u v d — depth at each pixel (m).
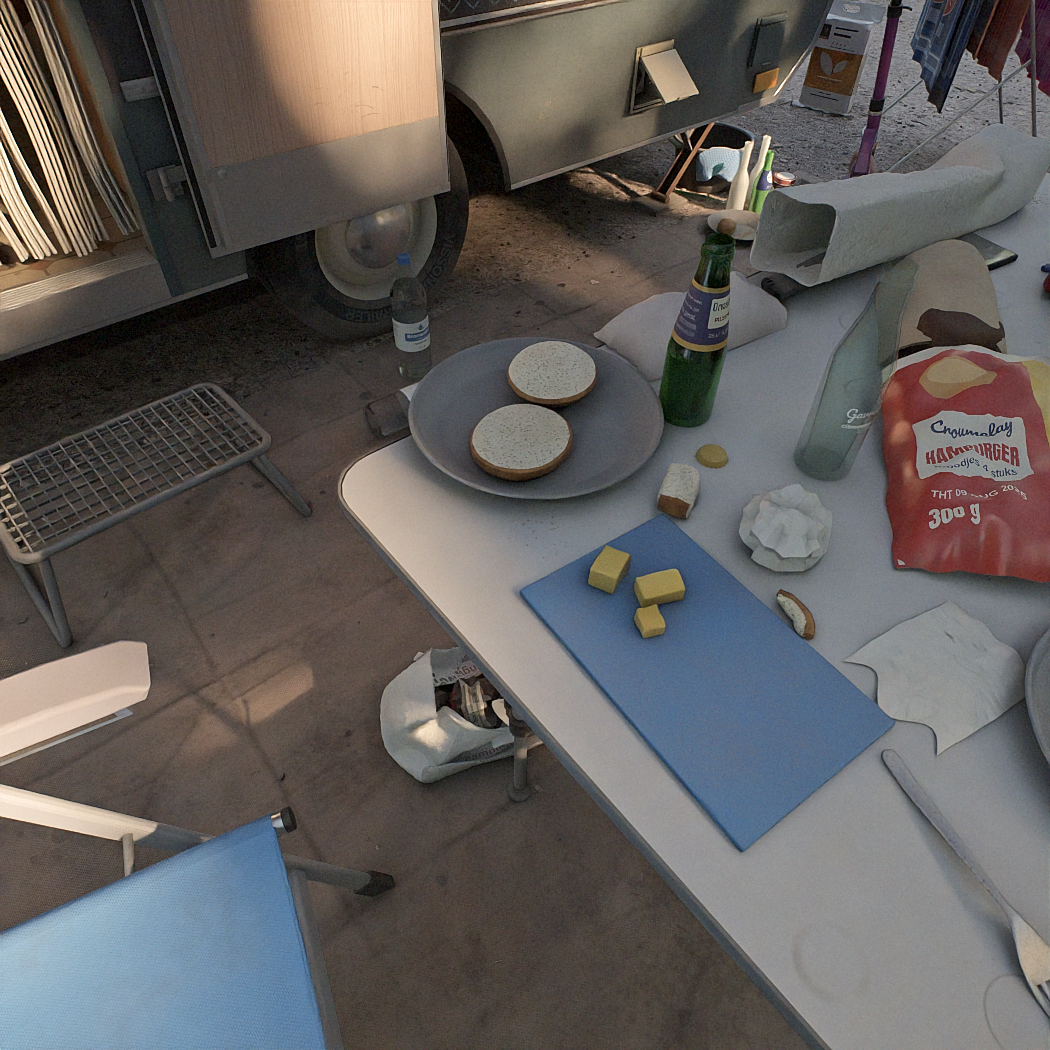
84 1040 0.625
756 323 0.858
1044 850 0.478
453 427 0.738
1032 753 0.524
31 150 1.833
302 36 1.358
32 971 0.646
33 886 1.082
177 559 1.503
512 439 0.695
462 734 1.194
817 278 0.909
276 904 0.667
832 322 0.899
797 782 0.498
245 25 1.293
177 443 1.438
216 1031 0.616
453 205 1.945
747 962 0.430
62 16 1.198
